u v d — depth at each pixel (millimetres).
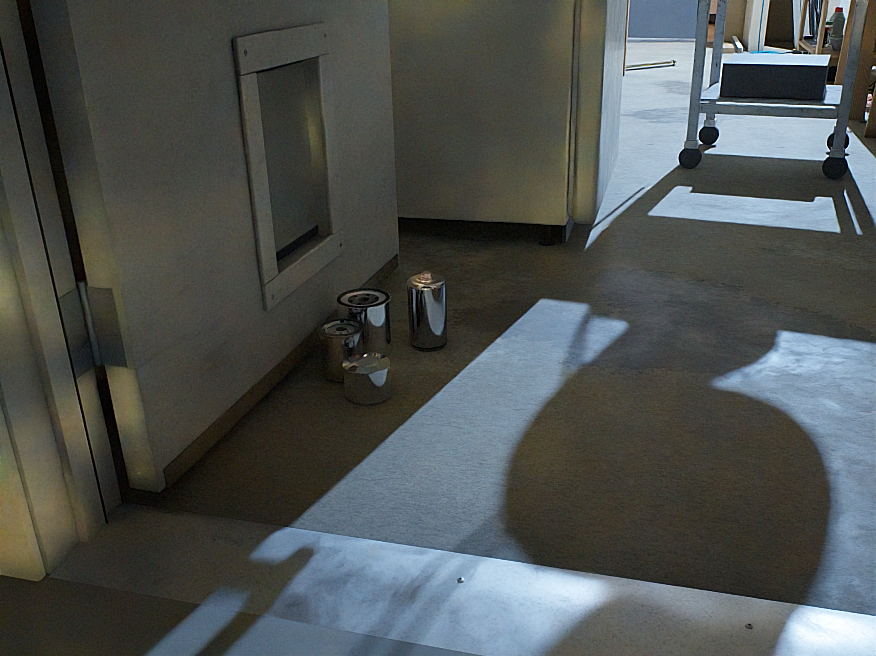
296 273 1366
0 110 820
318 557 970
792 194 2401
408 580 931
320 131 1426
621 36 2264
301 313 1419
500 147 1932
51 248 923
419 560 961
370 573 943
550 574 935
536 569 948
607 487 1101
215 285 1153
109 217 931
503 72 1864
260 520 1054
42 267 894
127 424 1043
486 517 1049
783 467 1134
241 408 1250
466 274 1859
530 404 1311
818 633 843
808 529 1011
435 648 848
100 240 943
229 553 981
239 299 1218
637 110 3761
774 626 854
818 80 2521
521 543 1000
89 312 984
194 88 1061
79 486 982
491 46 1848
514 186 1960
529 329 1575
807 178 2565
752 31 5806
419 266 1915
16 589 945
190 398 1121
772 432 1217
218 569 959
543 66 1837
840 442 1188
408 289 1468
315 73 1388
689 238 2054
